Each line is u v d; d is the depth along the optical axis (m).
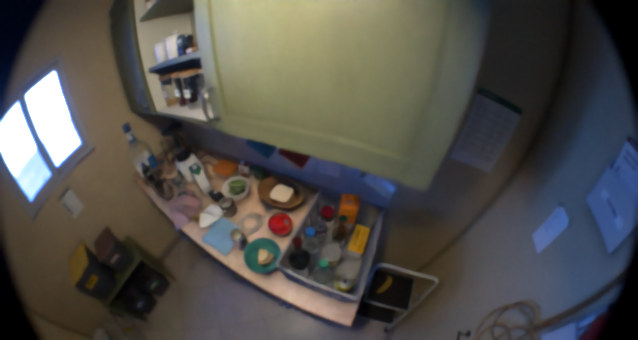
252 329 1.071
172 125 0.835
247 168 1.063
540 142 0.321
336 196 0.801
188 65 0.733
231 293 1.282
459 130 0.519
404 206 0.849
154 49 0.476
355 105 0.305
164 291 1.128
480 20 0.122
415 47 0.202
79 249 0.440
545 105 0.266
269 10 0.237
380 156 0.340
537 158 0.335
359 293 0.486
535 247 0.262
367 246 0.749
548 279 0.159
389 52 0.224
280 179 1.019
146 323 0.819
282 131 0.402
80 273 0.343
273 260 0.707
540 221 0.273
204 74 0.379
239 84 0.371
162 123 1.156
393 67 0.236
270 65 0.314
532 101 0.298
